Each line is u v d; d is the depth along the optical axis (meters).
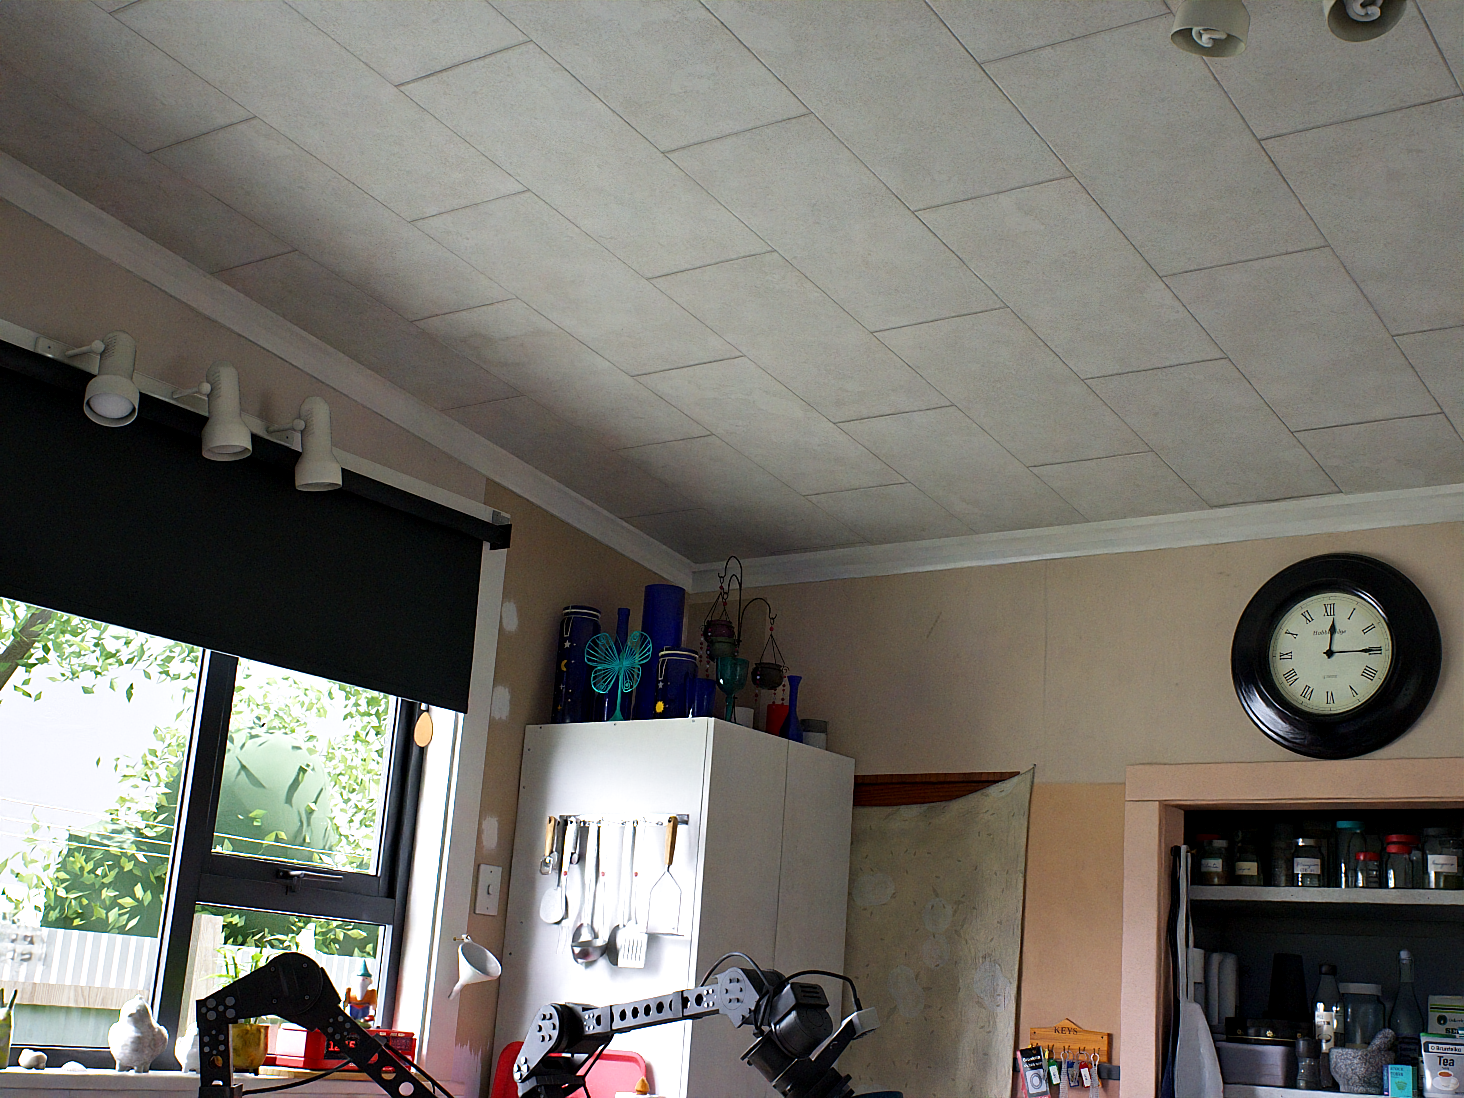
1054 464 4.011
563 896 4.178
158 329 3.656
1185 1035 3.952
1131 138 2.817
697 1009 2.387
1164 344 3.425
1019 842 4.259
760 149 2.989
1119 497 4.133
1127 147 2.841
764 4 2.630
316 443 3.766
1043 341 3.480
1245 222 2.995
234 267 3.656
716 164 3.050
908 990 4.343
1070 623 4.326
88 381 3.426
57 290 3.474
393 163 3.191
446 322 3.760
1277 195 2.908
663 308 3.568
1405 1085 3.781
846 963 4.466
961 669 4.467
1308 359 3.403
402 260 3.529
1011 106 2.781
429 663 4.144
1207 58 2.607
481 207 3.294
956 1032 4.229
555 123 3.000
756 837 4.193
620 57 2.801
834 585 4.747
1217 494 4.043
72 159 3.334
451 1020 4.121
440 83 2.936
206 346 3.750
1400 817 4.560
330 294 3.712
